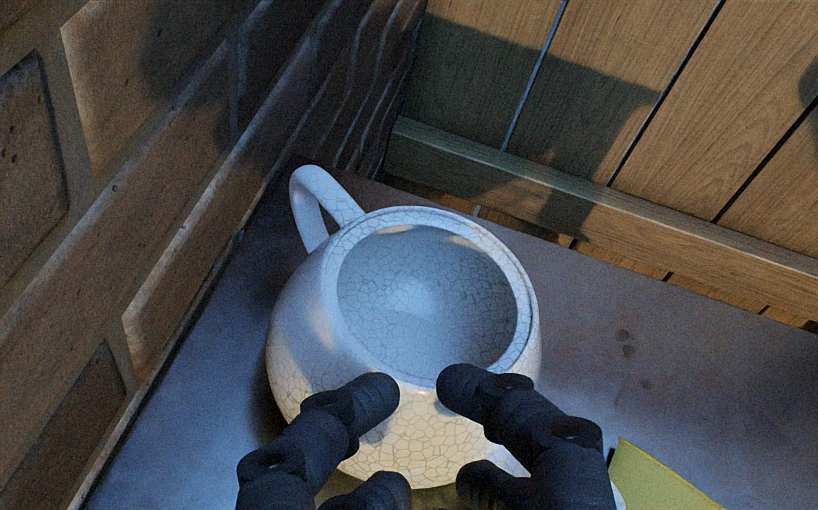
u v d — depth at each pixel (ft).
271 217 1.327
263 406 1.096
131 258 0.859
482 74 3.009
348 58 1.739
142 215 0.846
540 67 2.911
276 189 1.372
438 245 1.188
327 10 1.397
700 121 2.897
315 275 0.942
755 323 1.405
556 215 3.329
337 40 1.531
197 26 0.818
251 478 0.557
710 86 2.769
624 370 1.272
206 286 1.212
